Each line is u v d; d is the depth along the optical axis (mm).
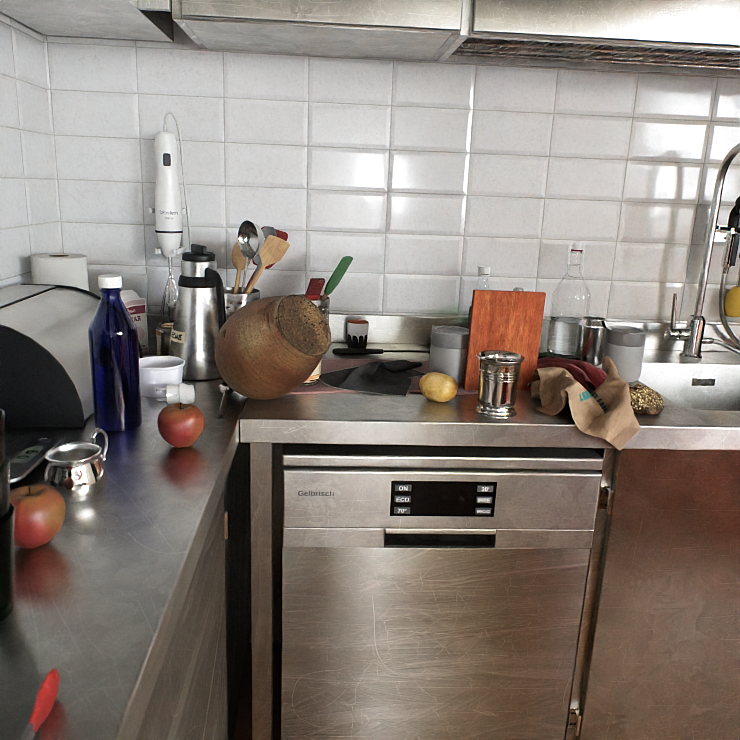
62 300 1305
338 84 1641
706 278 1713
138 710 556
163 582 692
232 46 1546
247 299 1553
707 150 1734
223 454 1021
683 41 1350
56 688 525
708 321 1855
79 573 701
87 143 1643
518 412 1271
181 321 1380
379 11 1305
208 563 981
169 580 695
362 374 1424
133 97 1623
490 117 1681
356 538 1276
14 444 981
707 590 1348
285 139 1667
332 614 1320
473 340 1361
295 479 1235
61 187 1666
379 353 1658
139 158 1661
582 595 1347
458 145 1694
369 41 1434
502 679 1380
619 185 1743
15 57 1444
